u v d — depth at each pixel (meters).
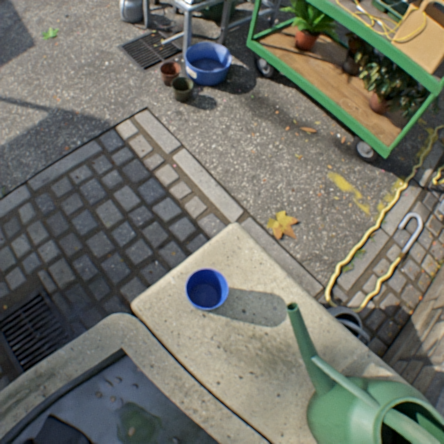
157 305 0.589
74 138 1.488
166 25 2.052
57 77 1.692
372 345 1.114
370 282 1.280
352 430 0.340
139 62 1.827
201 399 0.490
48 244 1.190
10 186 1.294
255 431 0.462
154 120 1.608
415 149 1.738
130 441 0.528
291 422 0.472
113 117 1.586
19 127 1.476
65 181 1.361
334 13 1.241
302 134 1.680
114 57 1.828
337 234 1.391
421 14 0.999
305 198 1.474
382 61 1.320
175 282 0.621
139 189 1.393
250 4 2.322
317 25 1.579
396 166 1.648
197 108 1.685
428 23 0.997
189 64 1.689
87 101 1.622
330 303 1.199
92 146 1.480
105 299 1.119
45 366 0.467
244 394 0.505
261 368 0.541
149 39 1.956
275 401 0.500
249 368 0.539
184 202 1.397
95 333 0.534
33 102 1.575
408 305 1.230
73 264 1.167
